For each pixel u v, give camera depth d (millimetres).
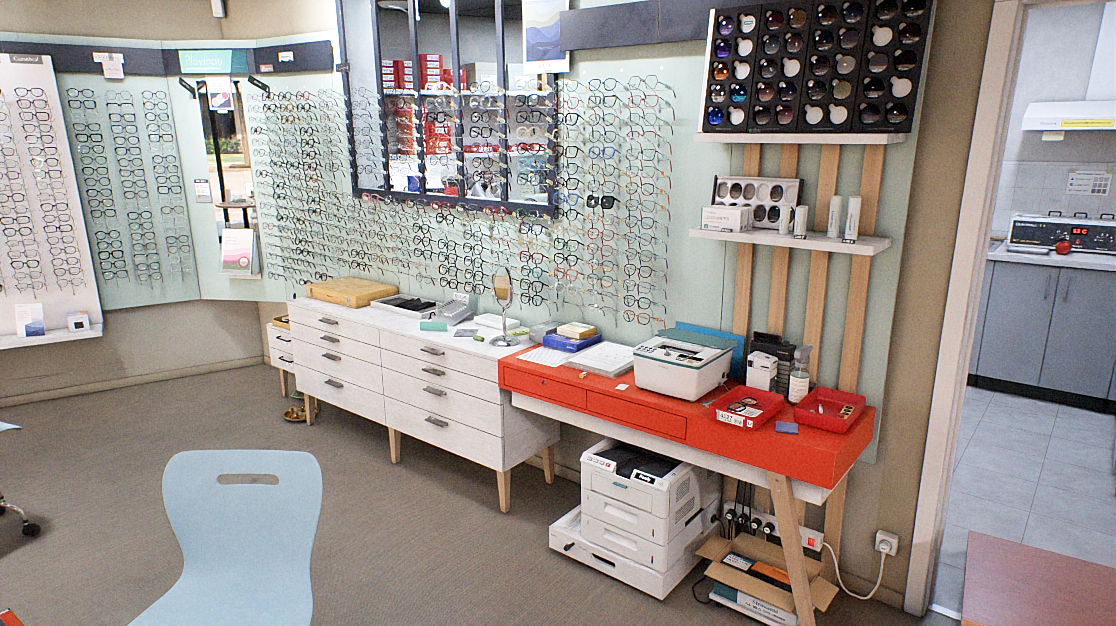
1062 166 4601
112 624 2555
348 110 3800
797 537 2277
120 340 4722
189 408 4418
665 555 2572
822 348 2523
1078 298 4183
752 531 2842
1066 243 4288
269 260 4702
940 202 2235
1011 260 4327
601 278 2905
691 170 2693
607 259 3028
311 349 3892
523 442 3197
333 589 2712
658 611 2574
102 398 4595
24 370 4498
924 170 2244
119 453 3840
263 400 4528
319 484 1863
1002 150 2173
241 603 1863
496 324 3377
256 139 4322
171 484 1886
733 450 2336
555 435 3389
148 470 3650
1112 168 4454
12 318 4324
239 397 4581
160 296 4740
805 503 2691
